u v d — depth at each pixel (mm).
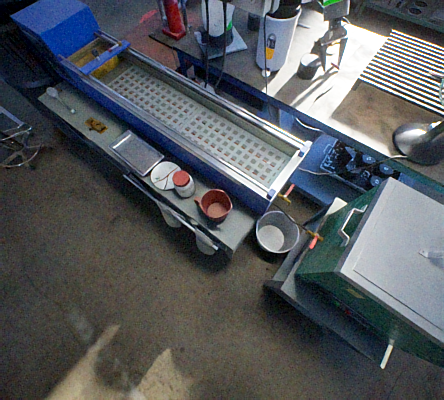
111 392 1180
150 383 1192
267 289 1368
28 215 1604
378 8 2297
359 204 713
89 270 1438
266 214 1307
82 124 1166
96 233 1538
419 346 587
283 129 1605
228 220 933
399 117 884
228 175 788
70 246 1505
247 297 1352
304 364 1210
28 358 1250
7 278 1429
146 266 1440
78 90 1270
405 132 824
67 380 1205
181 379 1196
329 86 951
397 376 1180
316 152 1518
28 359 1248
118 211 1601
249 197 836
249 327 1287
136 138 1115
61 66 1092
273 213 1326
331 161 1485
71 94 1258
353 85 933
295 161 794
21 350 1267
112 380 1201
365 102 921
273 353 1234
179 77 986
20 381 1208
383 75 913
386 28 2395
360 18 2479
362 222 592
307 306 866
